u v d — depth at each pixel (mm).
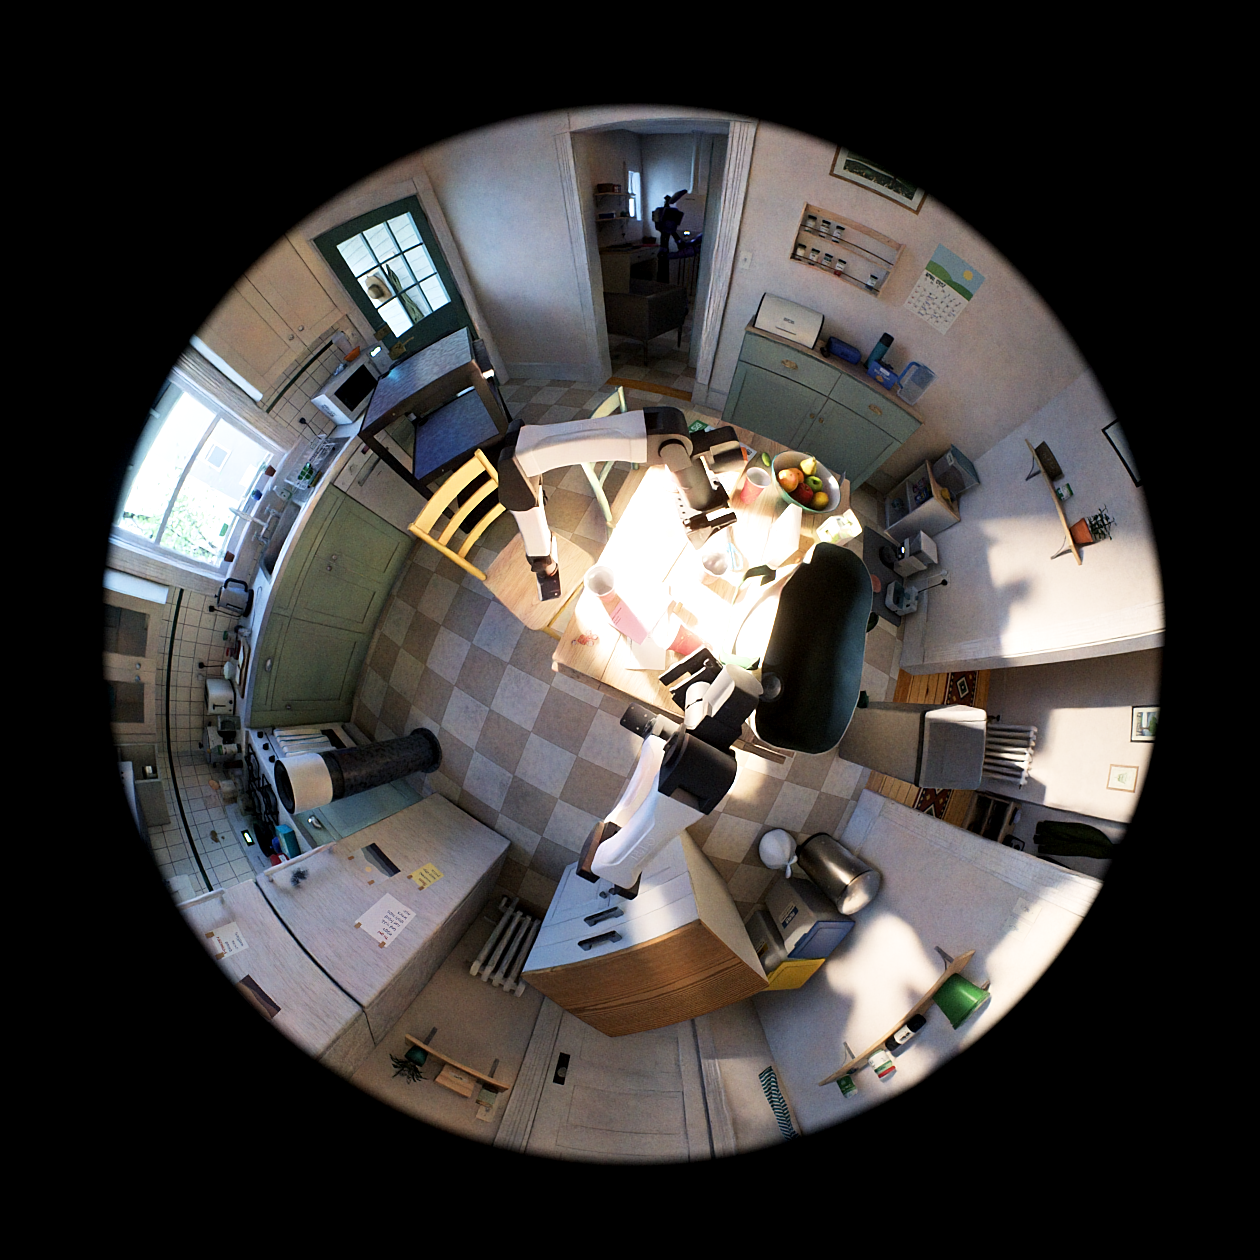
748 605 560
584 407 1809
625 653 706
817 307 670
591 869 281
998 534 674
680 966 490
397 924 424
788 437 1396
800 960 662
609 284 1877
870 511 1581
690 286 2261
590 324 1282
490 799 1335
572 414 1797
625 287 1894
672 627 714
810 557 406
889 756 903
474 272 787
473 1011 405
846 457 1276
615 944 559
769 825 1259
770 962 732
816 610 621
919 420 729
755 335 852
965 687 1299
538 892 1217
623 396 769
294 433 616
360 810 843
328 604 1062
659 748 500
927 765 674
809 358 825
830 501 713
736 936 634
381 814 919
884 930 529
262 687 678
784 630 699
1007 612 612
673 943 514
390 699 1451
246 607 621
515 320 1293
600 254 1429
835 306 607
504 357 1717
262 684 678
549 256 728
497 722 1414
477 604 1536
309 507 726
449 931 617
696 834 1273
